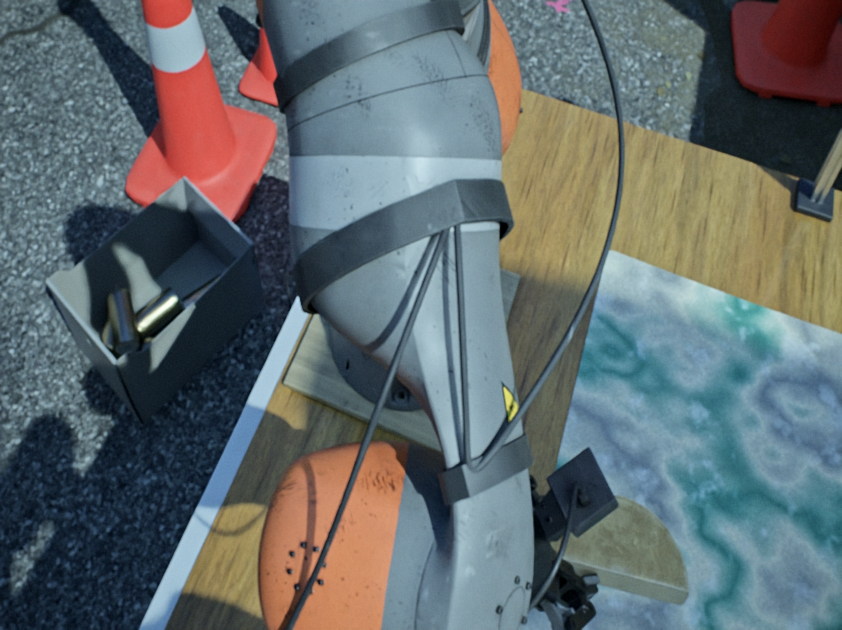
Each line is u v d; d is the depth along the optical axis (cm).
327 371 112.0
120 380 190.8
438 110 41.9
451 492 42.2
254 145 251.5
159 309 217.0
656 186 131.9
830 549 100.5
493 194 43.9
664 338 116.3
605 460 106.4
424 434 107.2
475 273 44.2
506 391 45.0
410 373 43.0
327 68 41.4
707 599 97.2
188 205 225.4
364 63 41.2
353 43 40.9
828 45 277.9
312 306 50.3
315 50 41.4
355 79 41.3
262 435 108.2
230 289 209.1
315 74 41.8
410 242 41.2
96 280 211.7
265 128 255.5
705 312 118.7
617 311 118.7
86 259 205.9
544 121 139.4
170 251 229.8
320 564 42.9
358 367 107.8
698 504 103.4
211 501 103.7
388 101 41.2
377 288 42.3
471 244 43.9
